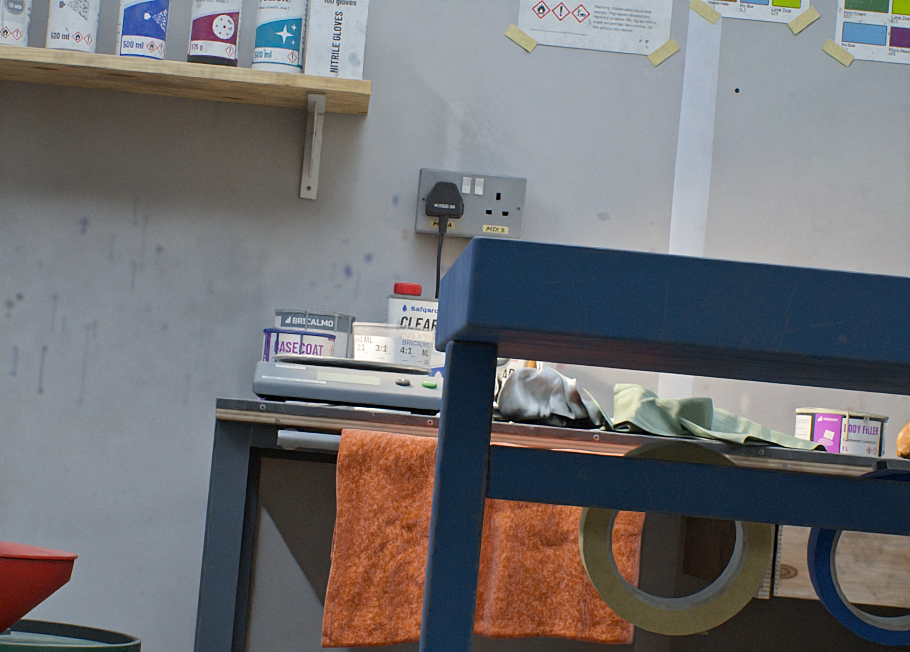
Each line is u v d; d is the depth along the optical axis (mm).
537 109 3345
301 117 3327
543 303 1201
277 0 3175
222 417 2604
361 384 2688
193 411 3299
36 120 3308
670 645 3318
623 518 2549
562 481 1345
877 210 3363
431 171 3286
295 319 3182
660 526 3325
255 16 3331
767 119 3362
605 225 3342
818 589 1408
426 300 3218
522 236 3335
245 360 3307
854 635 3332
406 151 3333
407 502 2548
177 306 3305
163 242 3309
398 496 2545
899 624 1409
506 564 2534
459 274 1298
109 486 3288
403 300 3216
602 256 1204
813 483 1353
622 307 1203
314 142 3321
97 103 3313
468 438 1342
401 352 2967
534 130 3343
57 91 3311
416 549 2541
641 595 1400
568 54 3351
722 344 1205
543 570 2549
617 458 1348
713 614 1402
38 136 3307
